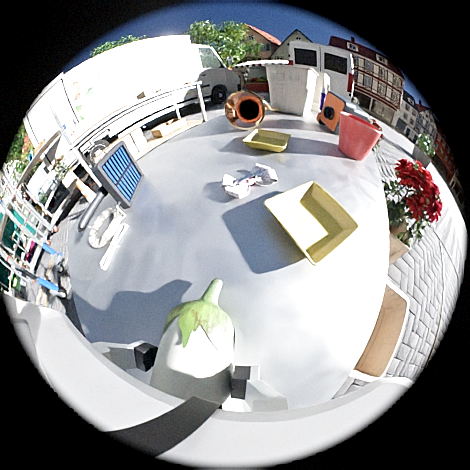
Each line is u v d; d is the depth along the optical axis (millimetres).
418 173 122
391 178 886
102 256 162
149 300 124
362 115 197
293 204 158
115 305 121
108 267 151
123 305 121
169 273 138
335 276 112
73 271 155
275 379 73
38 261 1035
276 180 181
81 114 935
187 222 171
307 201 159
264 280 123
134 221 188
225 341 70
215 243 150
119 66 739
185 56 1499
